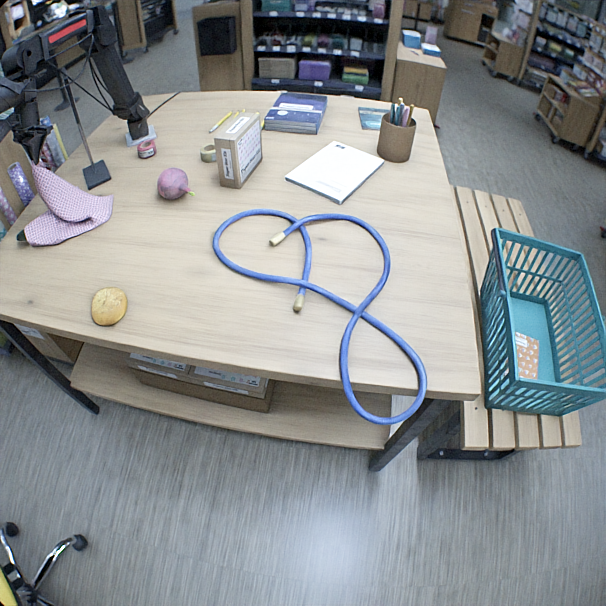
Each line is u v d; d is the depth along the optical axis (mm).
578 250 1833
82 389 1032
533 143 2611
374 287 649
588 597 762
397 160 879
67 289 631
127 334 579
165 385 1015
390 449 899
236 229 725
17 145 1002
